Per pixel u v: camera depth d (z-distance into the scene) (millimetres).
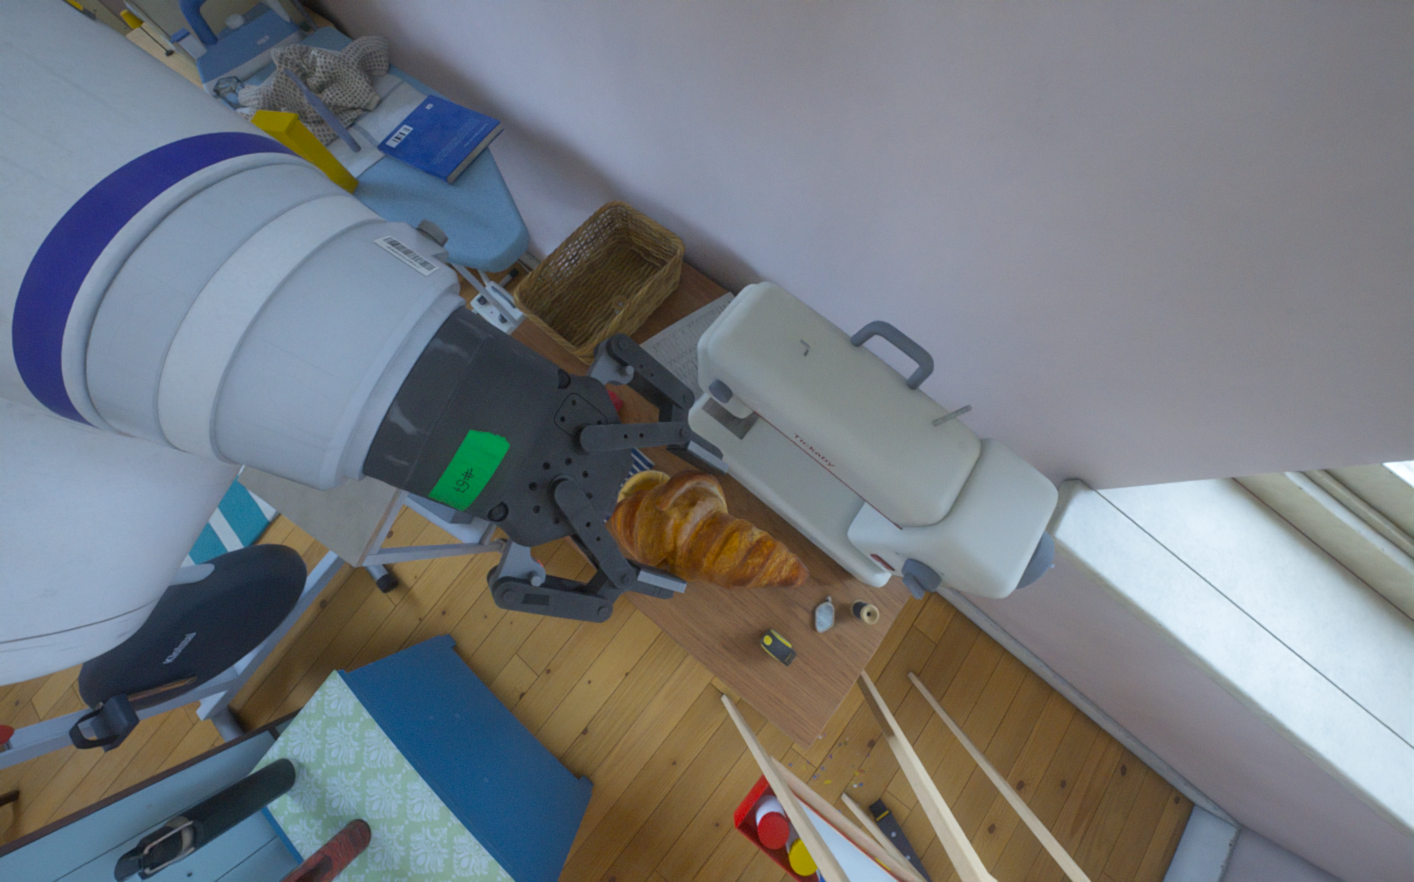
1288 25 133
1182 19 152
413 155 572
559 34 432
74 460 113
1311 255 176
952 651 1168
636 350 180
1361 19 120
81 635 126
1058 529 417
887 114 282
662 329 633
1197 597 393
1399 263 155
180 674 854
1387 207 147
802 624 523
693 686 1157
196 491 151
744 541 206
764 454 506
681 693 1152
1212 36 149
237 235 69
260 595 946
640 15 346
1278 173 165
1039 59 198
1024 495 282
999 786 687
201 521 162
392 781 716
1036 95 212
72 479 113
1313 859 757
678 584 201
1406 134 131
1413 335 167
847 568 503
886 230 371
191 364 68
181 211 63
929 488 285
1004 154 249
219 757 742
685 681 1160
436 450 109
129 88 60
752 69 324
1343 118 139
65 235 53
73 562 118
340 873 666
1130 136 196
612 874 1020
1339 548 387
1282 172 164
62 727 706
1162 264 230
